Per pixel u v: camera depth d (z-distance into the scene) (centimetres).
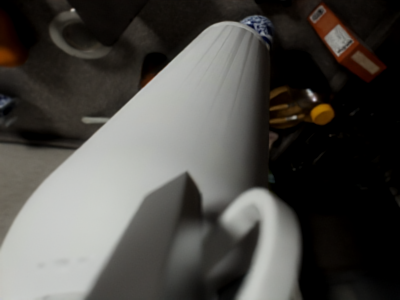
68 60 62.5
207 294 6.8
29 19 54.9
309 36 74.4
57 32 54.3
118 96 72.5
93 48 58.7
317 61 81.1
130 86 71.3
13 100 63.3
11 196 63.7
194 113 10.7
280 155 104.8
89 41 60.7
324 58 81.0
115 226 6.6
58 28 53.8
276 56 76.2
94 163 7.8
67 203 7.0
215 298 7.0
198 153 8.8
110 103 73.4
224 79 14.5
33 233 6.8
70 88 67.5
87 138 79.8
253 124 13.0
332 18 62.8
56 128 74.7
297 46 75.7
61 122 73.7
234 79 15.1
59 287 6.2
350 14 72.7
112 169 7.5
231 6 63.3
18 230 7.2
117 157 7.9
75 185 7.3
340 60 56.3
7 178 65.7
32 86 64.7
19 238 7.0
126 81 70.0
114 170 7.5
